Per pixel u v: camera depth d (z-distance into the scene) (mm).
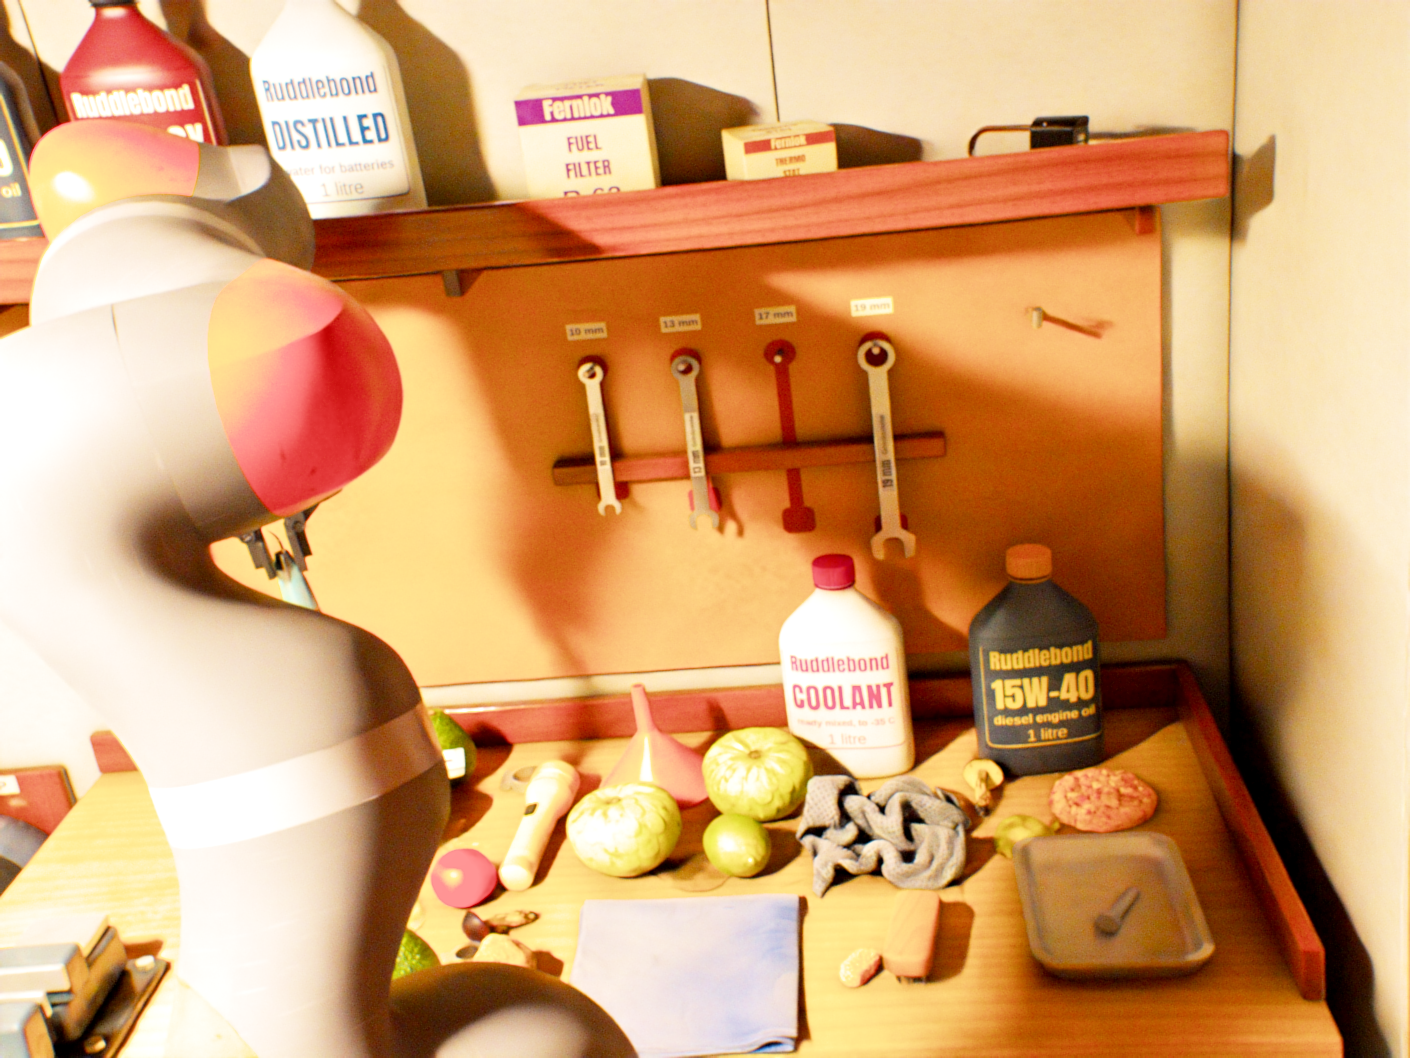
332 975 826
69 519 808
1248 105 1482
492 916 1497
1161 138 1361
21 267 1458
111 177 1141
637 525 1716
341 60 1437
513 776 1750
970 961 1407
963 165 1375
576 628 1770
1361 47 1160
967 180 1380
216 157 1185
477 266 1434
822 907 1495
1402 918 1257
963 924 1453
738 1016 1360
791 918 1469
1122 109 1535
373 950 839
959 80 1531
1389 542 1179
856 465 1675
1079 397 1633
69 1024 1408
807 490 1689
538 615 1766
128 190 1143
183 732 822
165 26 1553
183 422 805
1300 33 1306
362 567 1754
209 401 807
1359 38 1164
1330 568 1336
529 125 1427
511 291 1620
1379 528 1199
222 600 842
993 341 1614
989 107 1540
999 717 1635
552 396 1663
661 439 1675
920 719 1790
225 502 829
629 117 1424
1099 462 1660
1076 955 1397
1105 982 1368
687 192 1397
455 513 1722
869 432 1660
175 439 805
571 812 1579
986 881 1508
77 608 815
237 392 810
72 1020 1410
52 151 1148
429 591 1761
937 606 1735
